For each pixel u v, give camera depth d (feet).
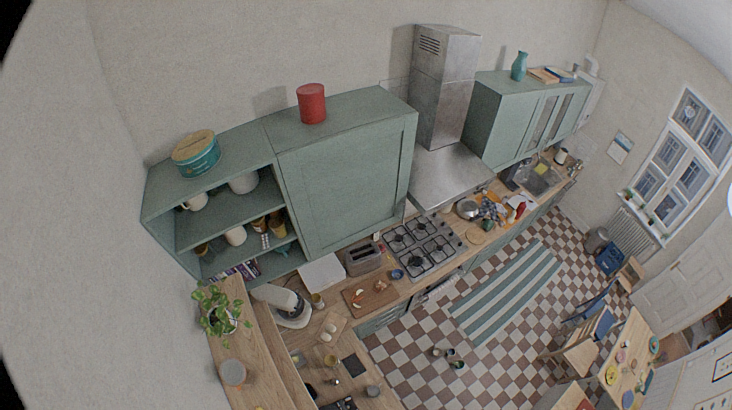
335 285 6.092
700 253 4.471
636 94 6.068
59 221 0.698
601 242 9.413
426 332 8.178
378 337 8.024
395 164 3.934
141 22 1.333
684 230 5.501
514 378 6.943
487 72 4.902
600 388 6.018
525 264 9.931
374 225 4.778
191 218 2.996
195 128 2.726
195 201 2.955
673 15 1.967
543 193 8.508
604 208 9.545
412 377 7.156
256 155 2.681
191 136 2.509
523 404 6.261
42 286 0.398
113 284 1.203
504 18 4.032
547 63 5.951
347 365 4.861
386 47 3.493
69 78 0.727
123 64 1.494
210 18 1.888
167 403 1.117
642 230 7.787
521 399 6.396
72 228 0.843
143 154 2.390
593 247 9.878
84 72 0.954
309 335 5.244
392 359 7.546
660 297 6.671
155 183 2.368
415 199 4.488
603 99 7.640
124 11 1.070
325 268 5.912
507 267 9.841
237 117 3.027
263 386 2.284
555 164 9.789
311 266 5.920
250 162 2.603
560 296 8.918
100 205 1.293
